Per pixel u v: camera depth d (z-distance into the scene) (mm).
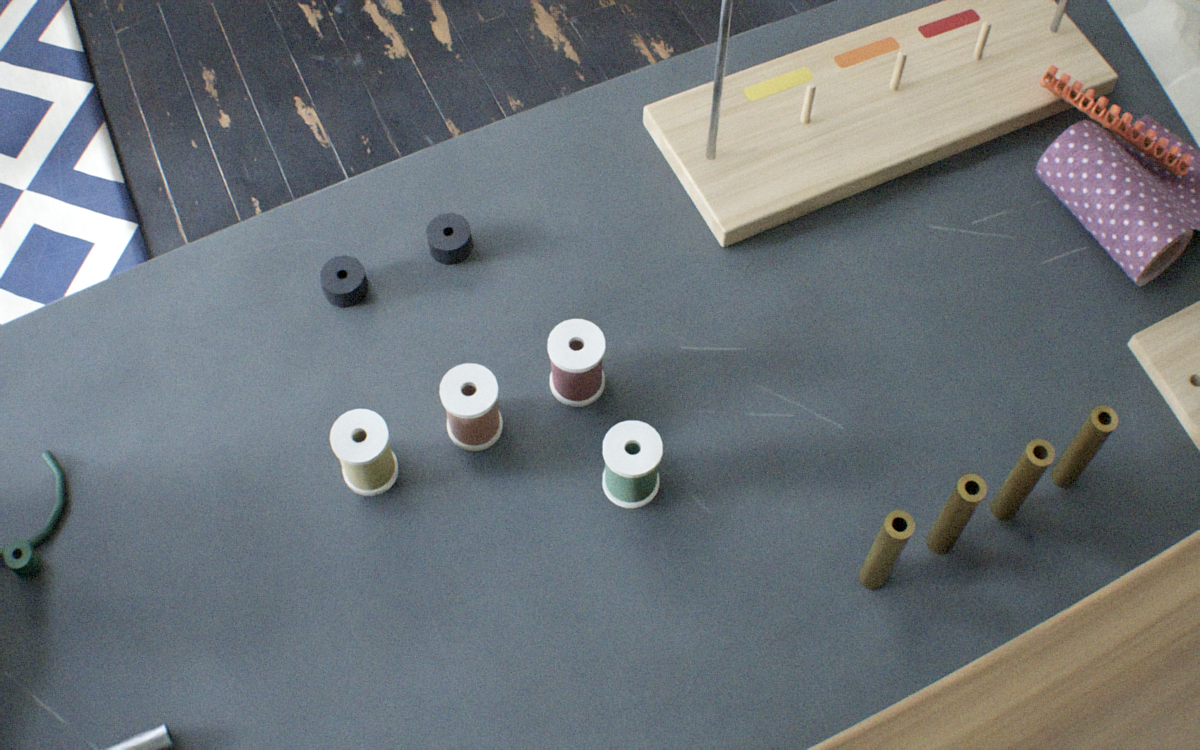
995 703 191
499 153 884
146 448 782
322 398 798
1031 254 851
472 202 865
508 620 735
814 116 878
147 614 733
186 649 724
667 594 743
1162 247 798
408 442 785
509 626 733
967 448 785
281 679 717
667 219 860
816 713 711
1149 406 799
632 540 758
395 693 715
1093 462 781
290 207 864
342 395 799
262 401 797
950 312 829
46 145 1963
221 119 1988
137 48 2061
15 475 772
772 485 774
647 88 911
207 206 1912
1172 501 769
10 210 1905
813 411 796
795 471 778
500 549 755
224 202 1915
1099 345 819
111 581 742
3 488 768
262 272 840
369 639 729
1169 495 770
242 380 804
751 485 774
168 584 742
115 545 752
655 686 718
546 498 770
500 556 753
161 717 705
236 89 2016
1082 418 795
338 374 806
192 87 2019
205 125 1983
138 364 809
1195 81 926
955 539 736
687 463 780
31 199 1914
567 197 867
